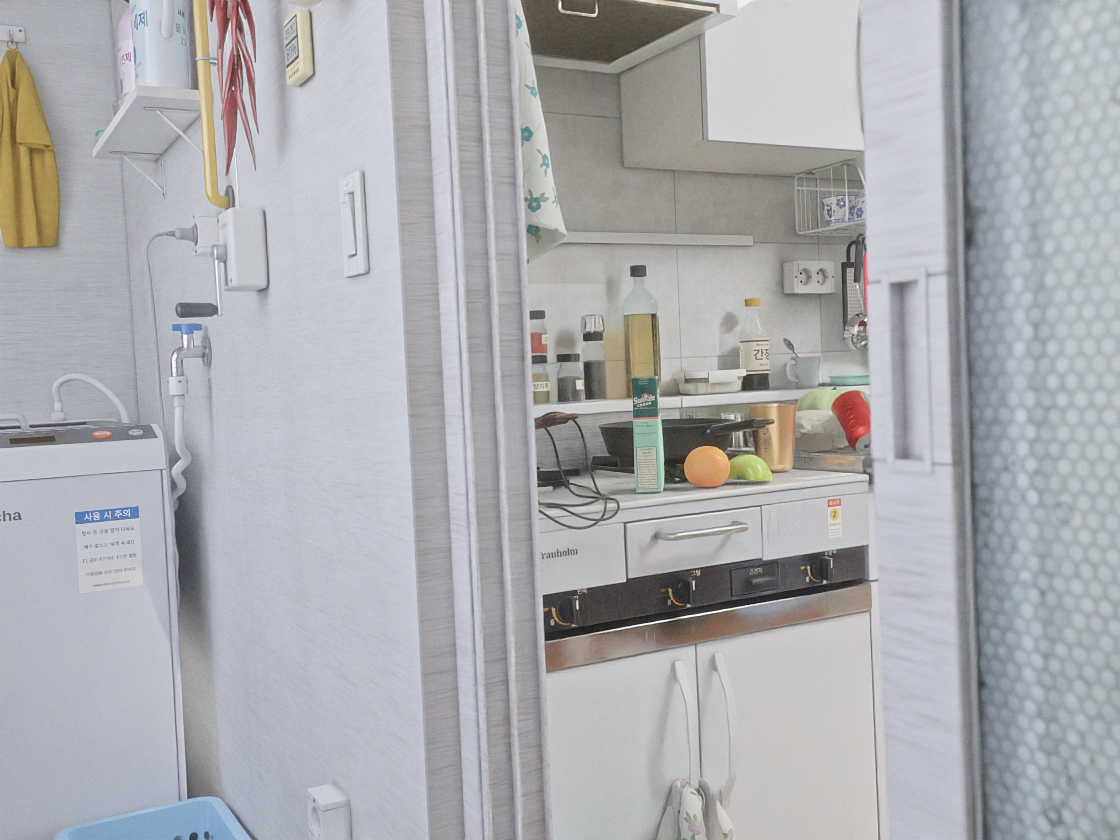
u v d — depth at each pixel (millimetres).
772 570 1740
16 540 2014
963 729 657
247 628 1954
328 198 1431
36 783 2038
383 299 1283
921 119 653
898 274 673
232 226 1667
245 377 1861
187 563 2390
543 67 2225
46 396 2720
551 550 1536
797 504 1750
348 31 1328
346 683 1488
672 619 1645
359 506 1400
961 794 659
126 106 1960
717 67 2071
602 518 1536
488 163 1220
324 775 1600
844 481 1793
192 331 2069
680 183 2391
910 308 682
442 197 1226
